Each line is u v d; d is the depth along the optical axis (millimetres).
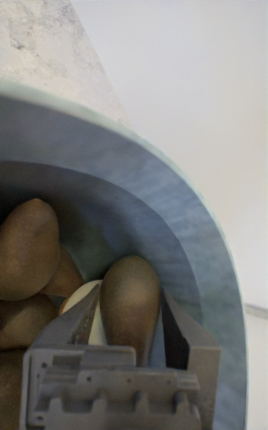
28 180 119
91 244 259
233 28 236
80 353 103
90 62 358
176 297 207
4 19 270
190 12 251
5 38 269
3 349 197
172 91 323
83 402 92
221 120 303
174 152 390
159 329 222
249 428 351
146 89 348
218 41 251
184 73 296
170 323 151
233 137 307
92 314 164
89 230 229
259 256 411
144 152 108
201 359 114
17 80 275
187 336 123
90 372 92
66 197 157
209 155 348
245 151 308
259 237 384
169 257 194
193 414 91
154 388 95
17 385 166
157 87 334
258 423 351
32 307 212
